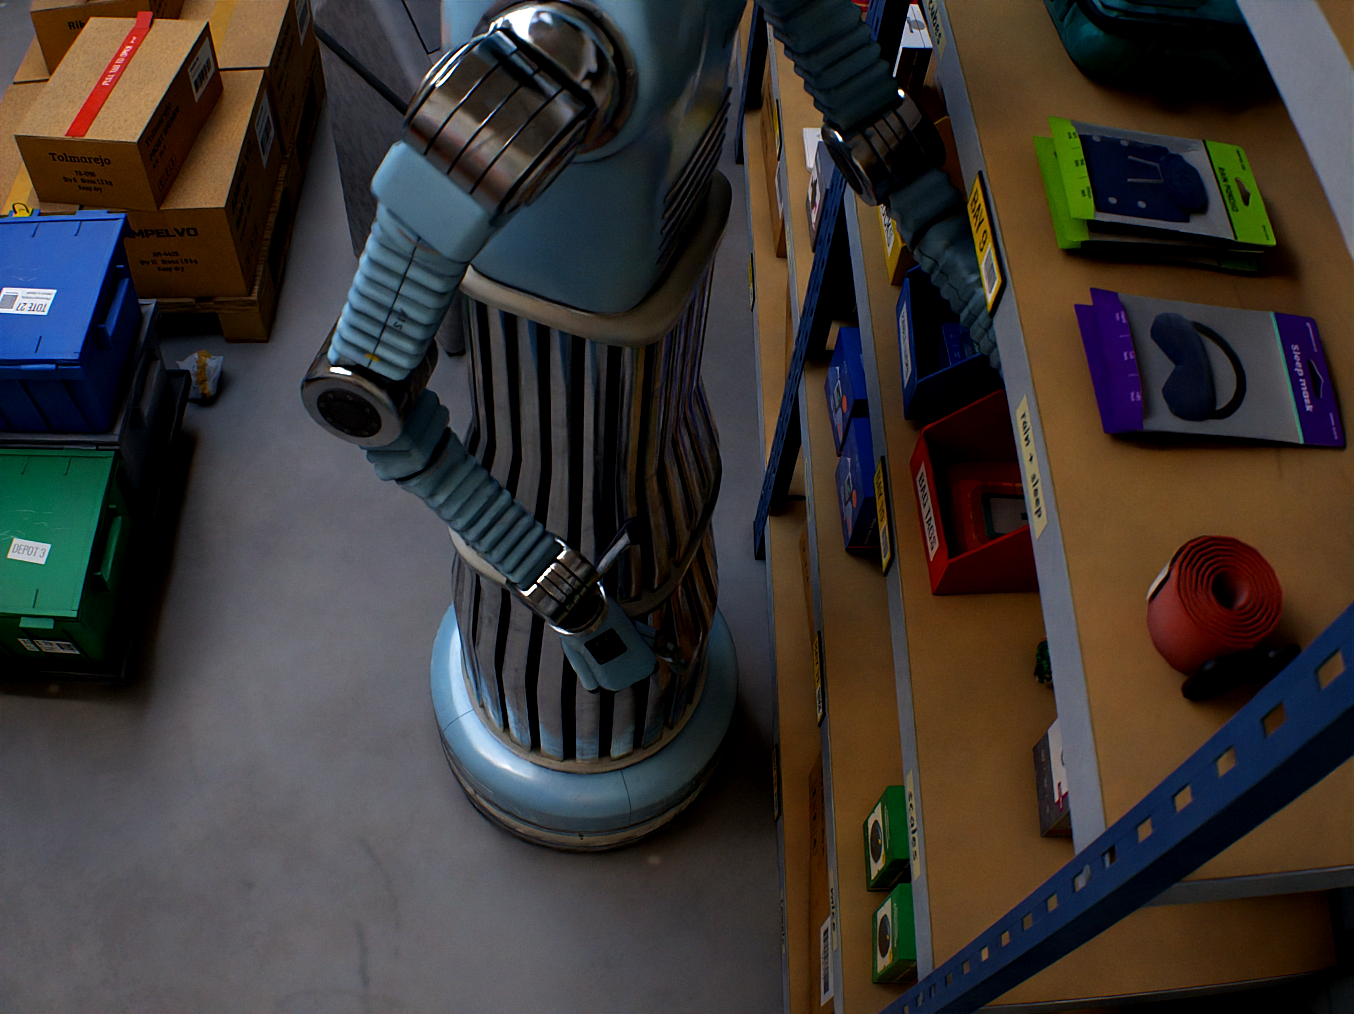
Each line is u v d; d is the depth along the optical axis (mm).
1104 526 801
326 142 2809
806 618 2100
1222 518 811
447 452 1107
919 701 1165
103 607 1926
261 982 1855
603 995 1897
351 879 1960
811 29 1082
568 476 1310
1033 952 798
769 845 2046
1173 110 1031
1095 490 815
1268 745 507
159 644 2143
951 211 1170
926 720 1155
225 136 2273
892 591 1254
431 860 1990
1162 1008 1401
